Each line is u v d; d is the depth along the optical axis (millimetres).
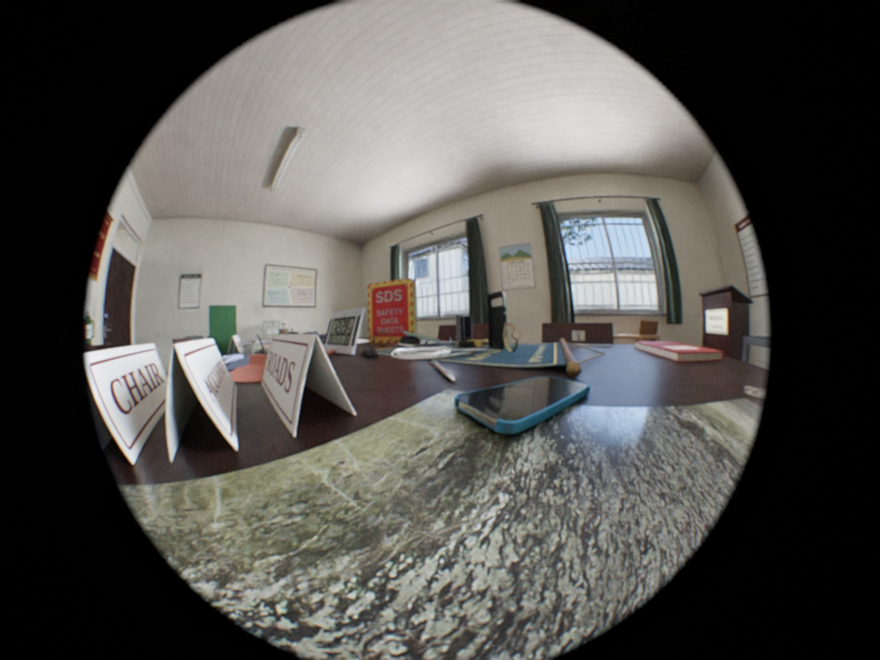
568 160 1372
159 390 61
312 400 184
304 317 3420
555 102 612
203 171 637
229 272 2094
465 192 2558
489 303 549
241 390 180
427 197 2723
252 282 2495
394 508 59
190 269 1423
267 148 983
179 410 54
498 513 52
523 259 2290
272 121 662
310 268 3450
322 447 99
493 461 88
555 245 1877
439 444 110
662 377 133
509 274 2435
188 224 1153
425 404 177
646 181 848
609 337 687
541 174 1822
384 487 72
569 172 1587
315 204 2460
